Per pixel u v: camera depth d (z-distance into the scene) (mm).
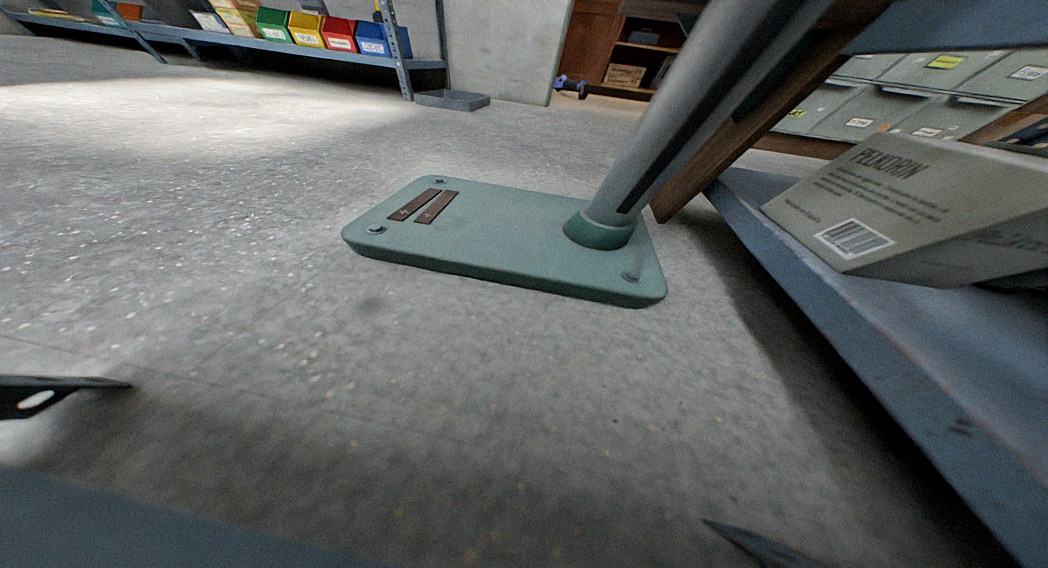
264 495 152
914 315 190
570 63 2186
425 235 309
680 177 452
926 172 190
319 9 1115
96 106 654
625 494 170
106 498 73
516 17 1141
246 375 202
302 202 406
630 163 228
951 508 183
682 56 165
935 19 177
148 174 422
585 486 171
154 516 71
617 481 175
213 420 177
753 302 335
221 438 170
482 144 759
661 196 500
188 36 1089
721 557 152
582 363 241
